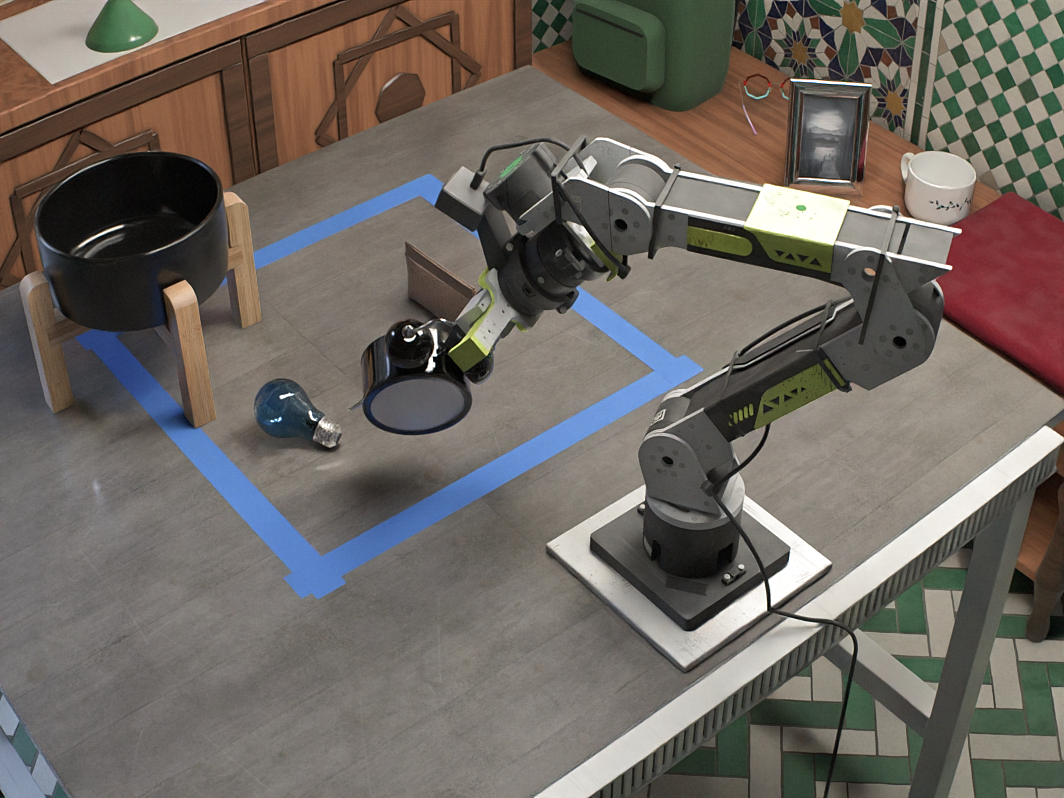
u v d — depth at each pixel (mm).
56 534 1510
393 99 2376
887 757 2257
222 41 2093
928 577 2536
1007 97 2489
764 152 2661
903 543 1515
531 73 2225
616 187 1236
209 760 1306
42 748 1308
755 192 1246
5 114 1910
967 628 1891
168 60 2047
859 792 2210
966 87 2553
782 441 1623
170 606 1440
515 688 1373
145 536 1510
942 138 2650
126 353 1729
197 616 1431
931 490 1568
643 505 1503
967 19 2485
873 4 2641
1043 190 2512
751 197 1240
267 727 1335
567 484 1572
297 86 2243
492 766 1308
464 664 1393
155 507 1541
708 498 1389
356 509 1542
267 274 1844
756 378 1298
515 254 1326
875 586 1471
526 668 1390
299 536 1512
